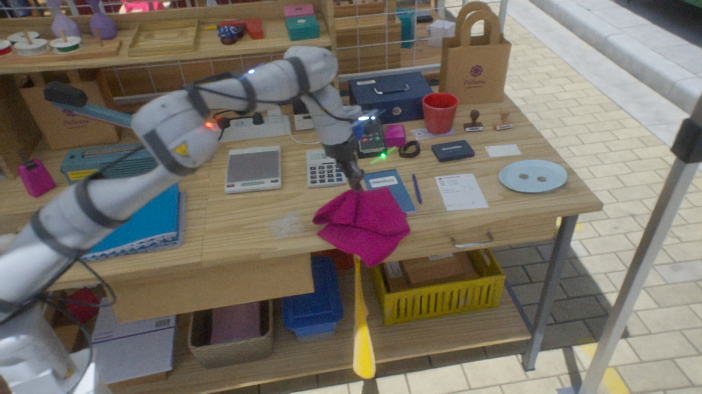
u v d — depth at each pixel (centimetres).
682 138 105.8
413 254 133.4
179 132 73.6
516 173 139.8
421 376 176.8
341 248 119.2
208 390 156.9
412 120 165.4
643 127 295.7
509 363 179.6
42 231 77.3
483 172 141.6
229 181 139.4
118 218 79.0
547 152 147.9
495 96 171.2
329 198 135.3
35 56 135.4
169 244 123.2
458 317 174.0
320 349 166.2
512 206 129.7
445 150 148.2
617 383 172.7
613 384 172.5
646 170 264.0
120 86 176.6
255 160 147.0
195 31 145.1
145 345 164.5
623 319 138.7
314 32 142.8
